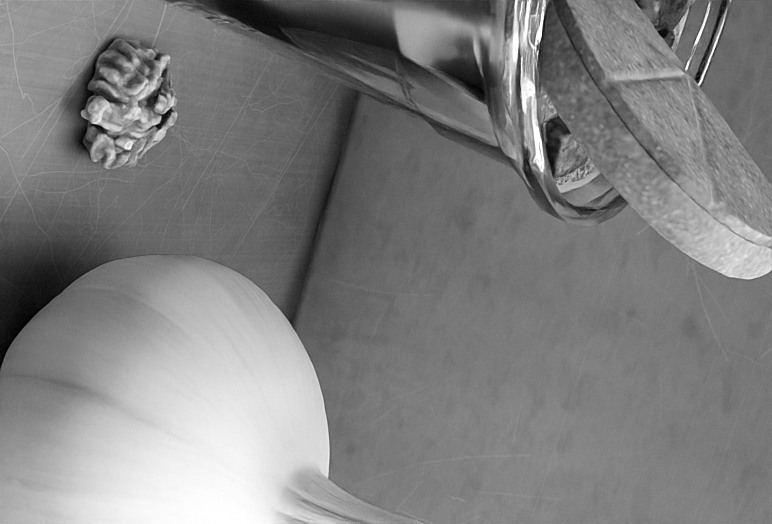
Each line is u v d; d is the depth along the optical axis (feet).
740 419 1.144
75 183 1.033
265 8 0.727
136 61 1.006
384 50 0.681
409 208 1.297
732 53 1.144
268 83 1.220
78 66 0.991
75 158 1.023
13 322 1.021
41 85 0.963
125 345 0.902
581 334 1.215
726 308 1.150
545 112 0.683
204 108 1.148
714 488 1.155
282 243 1.335
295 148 1.298
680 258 1.170
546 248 1.230
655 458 1.182
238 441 0.921
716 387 1.155
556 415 1.227
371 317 1.318
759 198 0.648
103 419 0.877
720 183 0.620
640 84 0.616
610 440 1.202
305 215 1.356
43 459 0.872
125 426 0.880
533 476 1.238
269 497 0.933
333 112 1.337
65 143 1.008
